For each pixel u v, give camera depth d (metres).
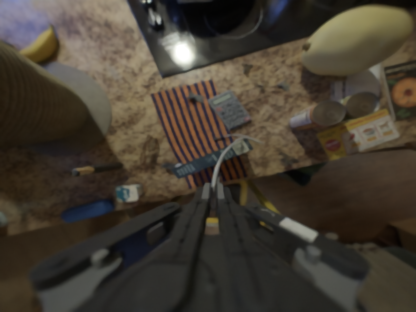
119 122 0.414
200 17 0.366
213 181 0.129
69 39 0.385
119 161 0.431
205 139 0.411
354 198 1.373
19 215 0.465
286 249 0.068
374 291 0.946
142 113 0.409
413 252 1.287
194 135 0.410
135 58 0.388
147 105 0.405
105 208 0.414
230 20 0.365
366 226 1.411
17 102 0.241
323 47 0.283
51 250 0.793
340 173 1.341
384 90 0.385
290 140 0.410
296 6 0.357
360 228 1.416
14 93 0.232
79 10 0.374
